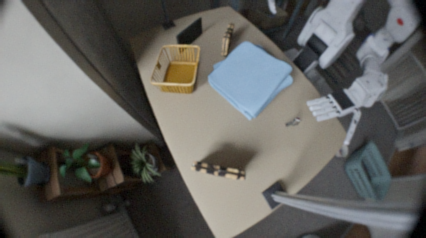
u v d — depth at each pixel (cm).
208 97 48.4
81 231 39.6
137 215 90.2
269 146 41.8
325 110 36.1
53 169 37.5
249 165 39.8
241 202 35.7
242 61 45.4
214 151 41.5
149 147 91.8
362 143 109.2
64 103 34.4
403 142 92.2
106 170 56.7
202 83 50.6
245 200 35.9
